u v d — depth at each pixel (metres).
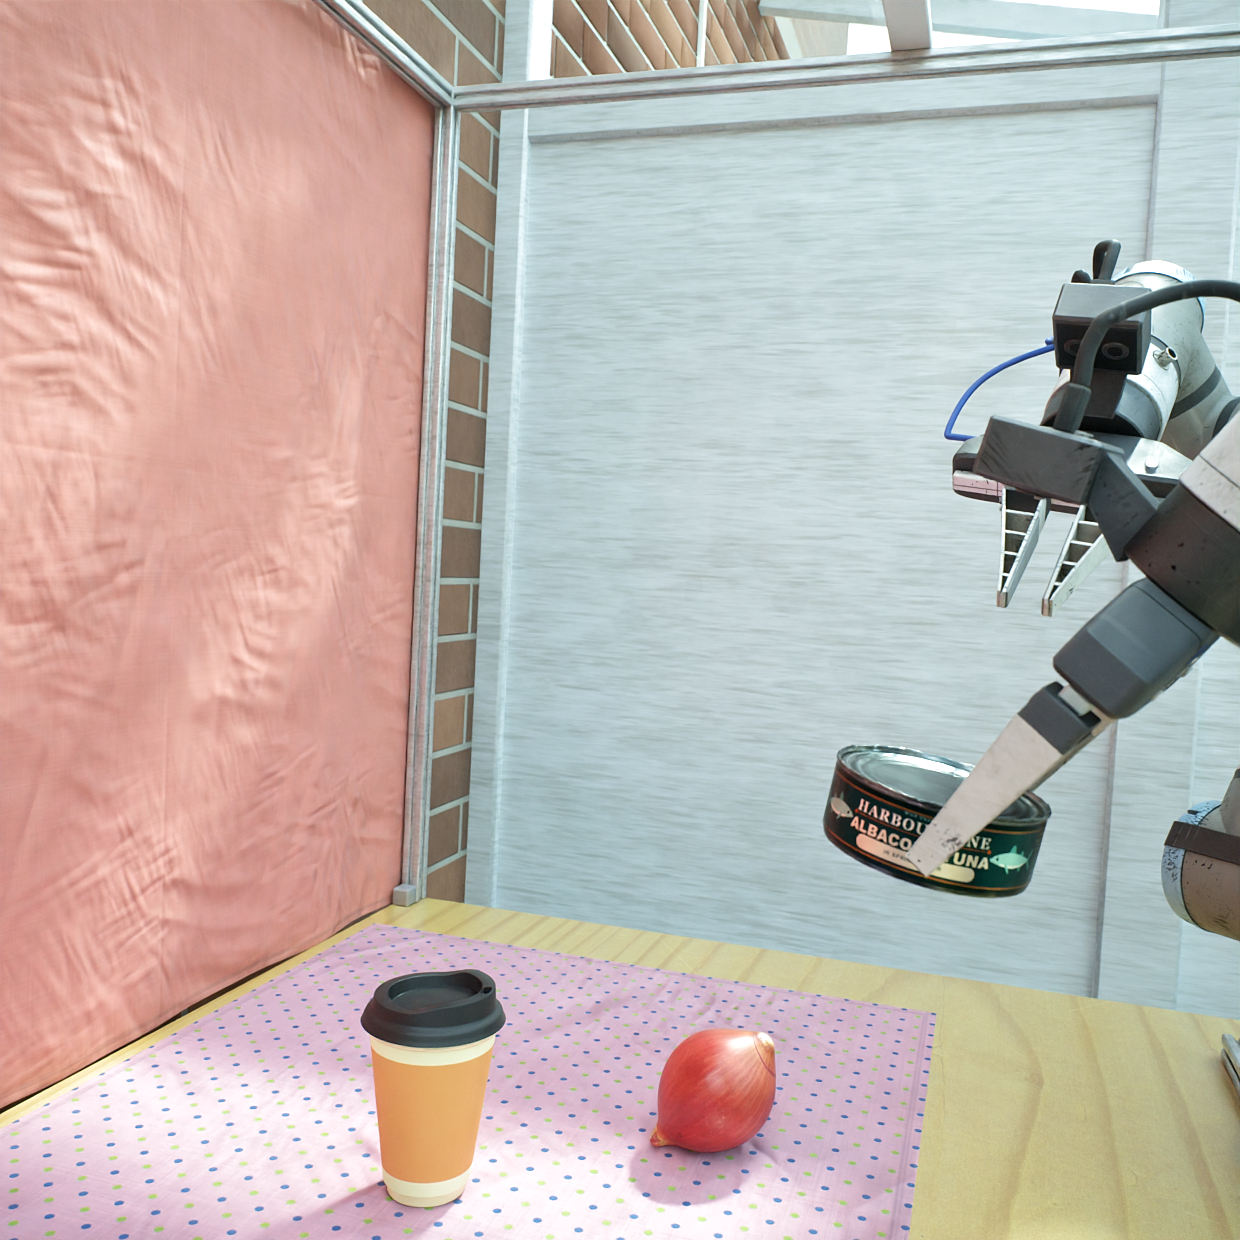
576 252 1.545
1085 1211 0.679
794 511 1.468
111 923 0.816
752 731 1.493
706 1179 0.691
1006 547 0.580
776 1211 0.660
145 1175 0.663
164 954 0.874
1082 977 1.381
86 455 0.766
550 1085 0.804
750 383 1.480
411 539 1.194
